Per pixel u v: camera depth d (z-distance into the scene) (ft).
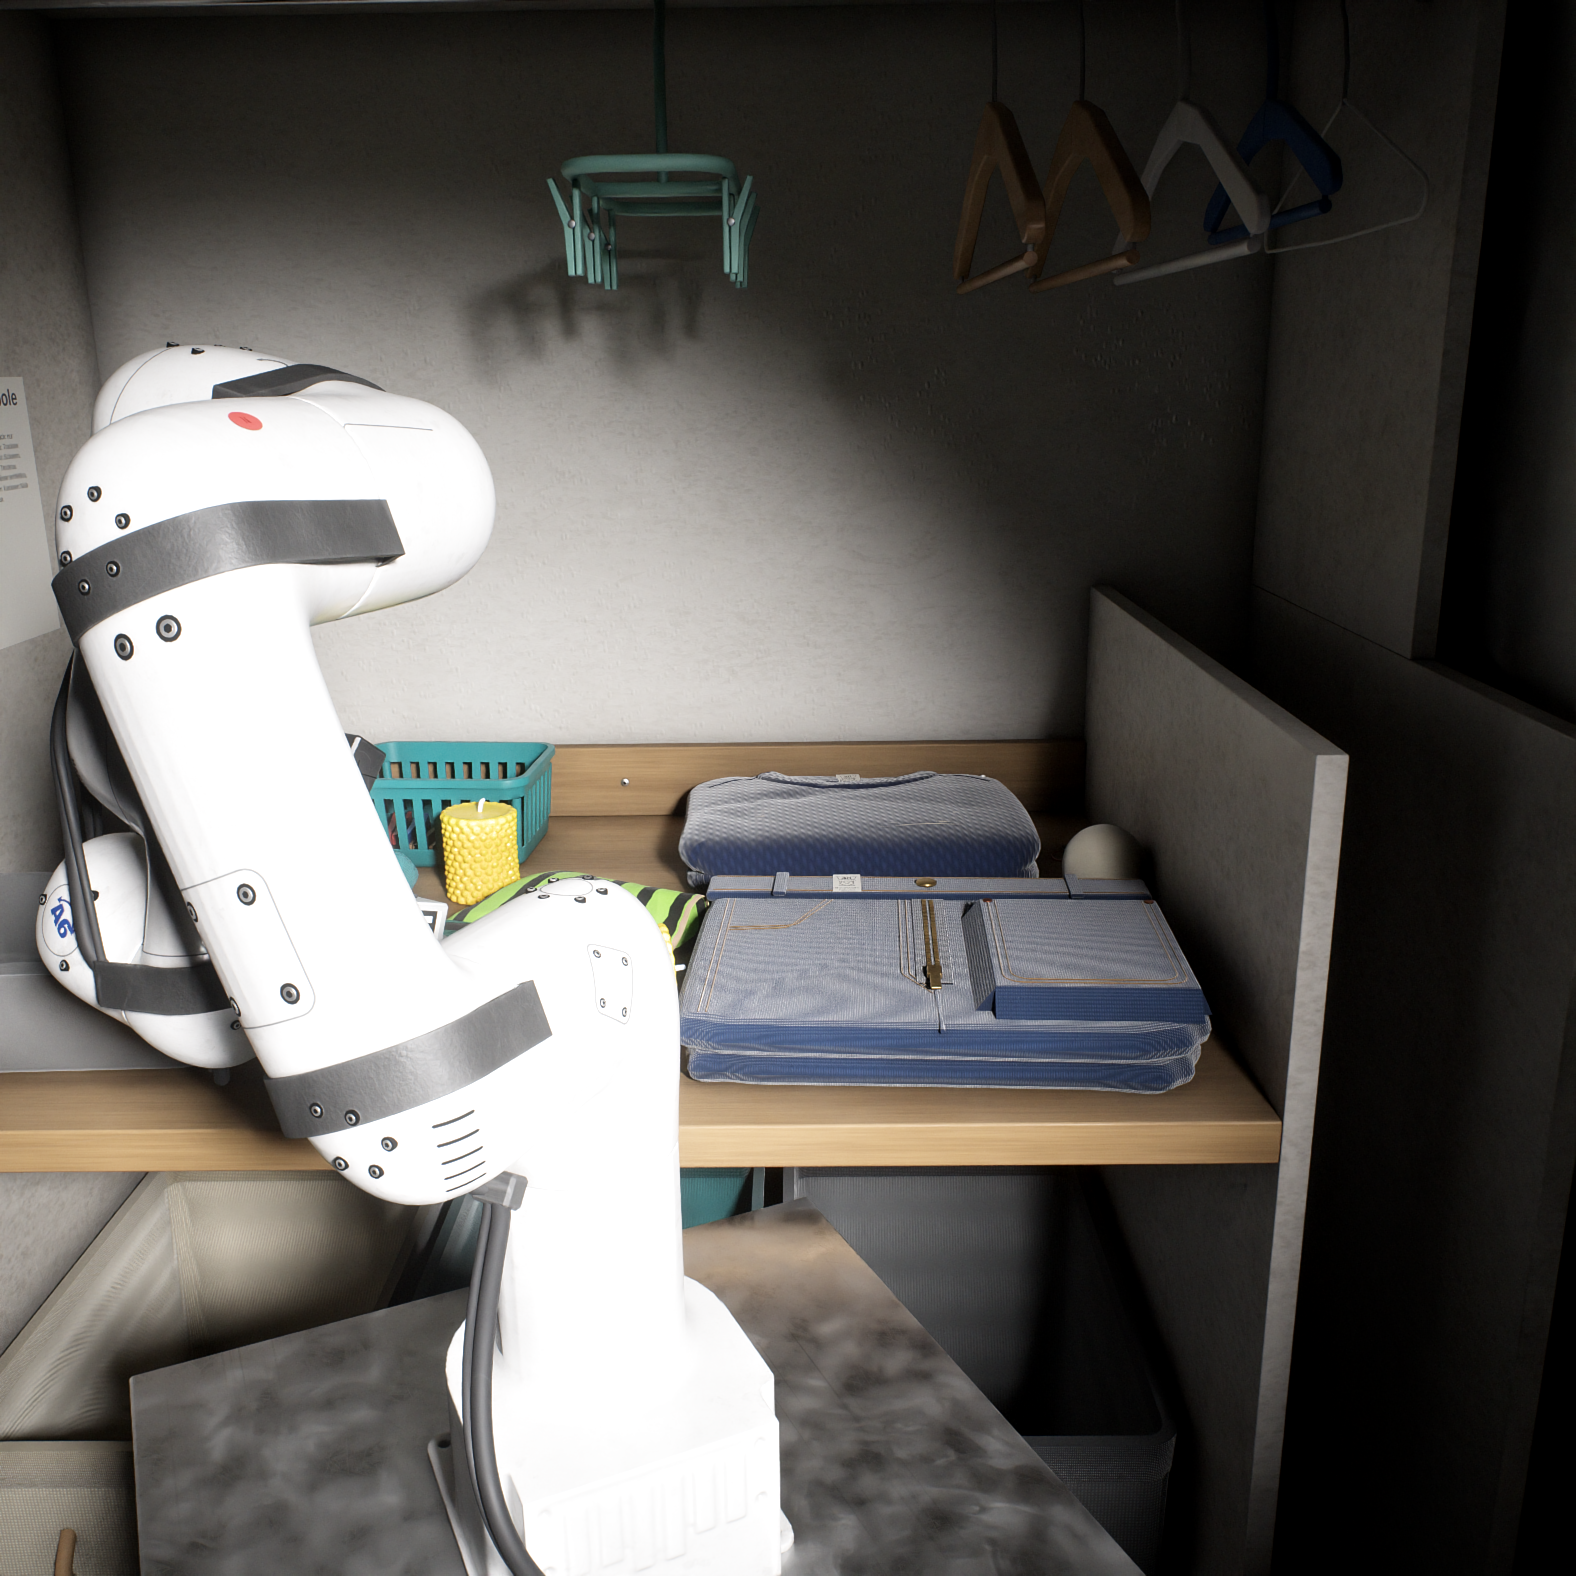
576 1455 1.858
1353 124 3.712
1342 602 3.821
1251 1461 3.031
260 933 1.485
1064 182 3.567
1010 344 4.410
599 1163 1.850
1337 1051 3.891
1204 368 4.425
